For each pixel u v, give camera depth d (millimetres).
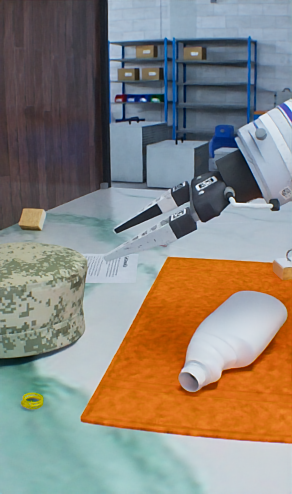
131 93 8428
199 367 499
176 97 8155
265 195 508
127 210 1289
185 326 654
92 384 530
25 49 1118
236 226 1136
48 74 1223
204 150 2353
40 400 485
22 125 1151
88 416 468
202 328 558
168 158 2218
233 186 513
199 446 430
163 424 456
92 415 470
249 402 487
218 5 7473
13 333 551
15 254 622
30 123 1180
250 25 7393
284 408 474
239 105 7351
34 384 528
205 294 754
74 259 619
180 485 382
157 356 580
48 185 1288
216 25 7583
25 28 1104
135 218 604
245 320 556
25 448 424
